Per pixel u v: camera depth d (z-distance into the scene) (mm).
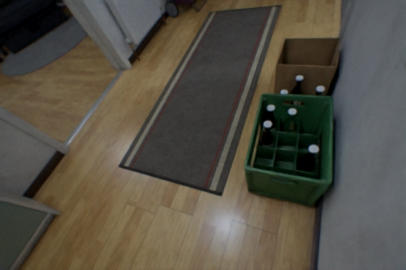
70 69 2037
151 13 1770
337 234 545
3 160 1081
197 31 1807
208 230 878
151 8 1762
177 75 1523
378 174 384
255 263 771
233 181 968
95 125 1459
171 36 1877
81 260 949
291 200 837
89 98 1667
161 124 1289
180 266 830
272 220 835
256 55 1416
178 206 971
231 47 1541
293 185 710
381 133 404
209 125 1185
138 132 1302
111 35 1528
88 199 1126
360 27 714
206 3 2061
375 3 599
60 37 2567
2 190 1082
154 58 1745
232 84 1321
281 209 849
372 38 566
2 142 1063
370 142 448
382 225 338
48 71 2141
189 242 871
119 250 929
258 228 832
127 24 1557
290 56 1110
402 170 312
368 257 363
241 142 1074
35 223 1012
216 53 1548
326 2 1552
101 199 1104
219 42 1618
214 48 1591
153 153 1178
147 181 1091
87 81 1823
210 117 1216
